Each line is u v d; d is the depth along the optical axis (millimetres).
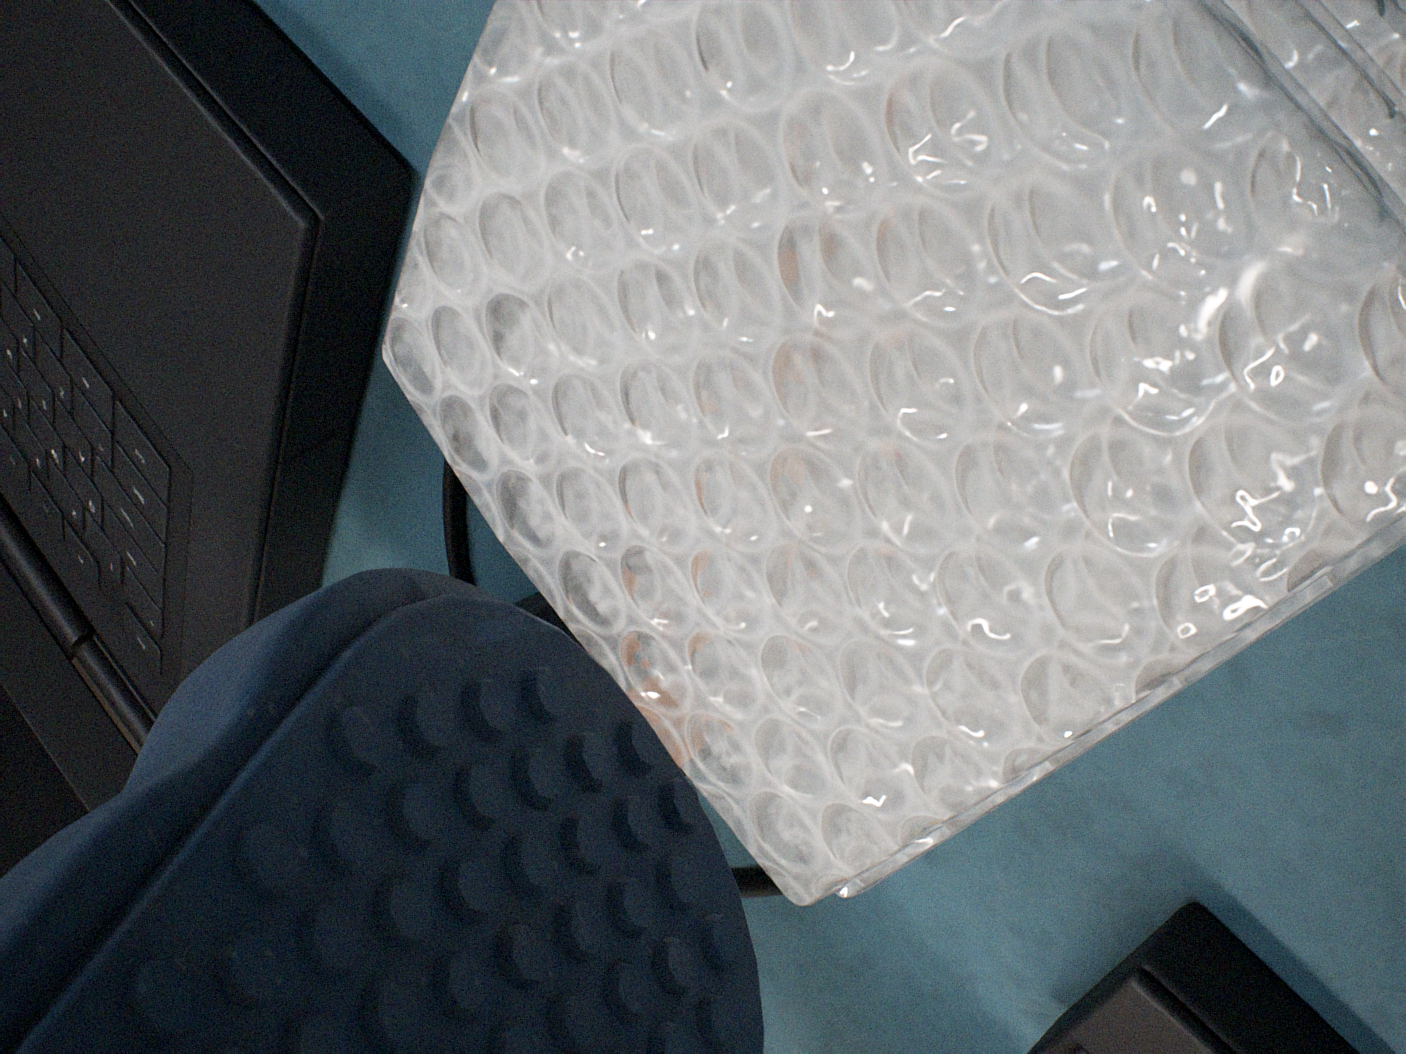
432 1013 64
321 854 63
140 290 293
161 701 408
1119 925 216
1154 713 194
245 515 304
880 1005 271
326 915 61
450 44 230
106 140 275
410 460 297
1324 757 176
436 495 296
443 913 67
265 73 252
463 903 68
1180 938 197
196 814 60
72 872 54
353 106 256
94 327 320
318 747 65
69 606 428
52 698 422
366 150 249
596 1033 72
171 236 272
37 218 318
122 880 55
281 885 59
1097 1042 203
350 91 255
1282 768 182
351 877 64
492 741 75
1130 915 214
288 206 238
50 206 310
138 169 270
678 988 79
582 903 74
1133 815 204
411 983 64
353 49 248
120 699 419
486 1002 67
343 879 63
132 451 332
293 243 241
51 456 379
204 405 295
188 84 246
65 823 410
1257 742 183
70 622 426
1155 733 195
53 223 312
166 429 315
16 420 389
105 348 321
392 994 62
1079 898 220
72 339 331
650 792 84
